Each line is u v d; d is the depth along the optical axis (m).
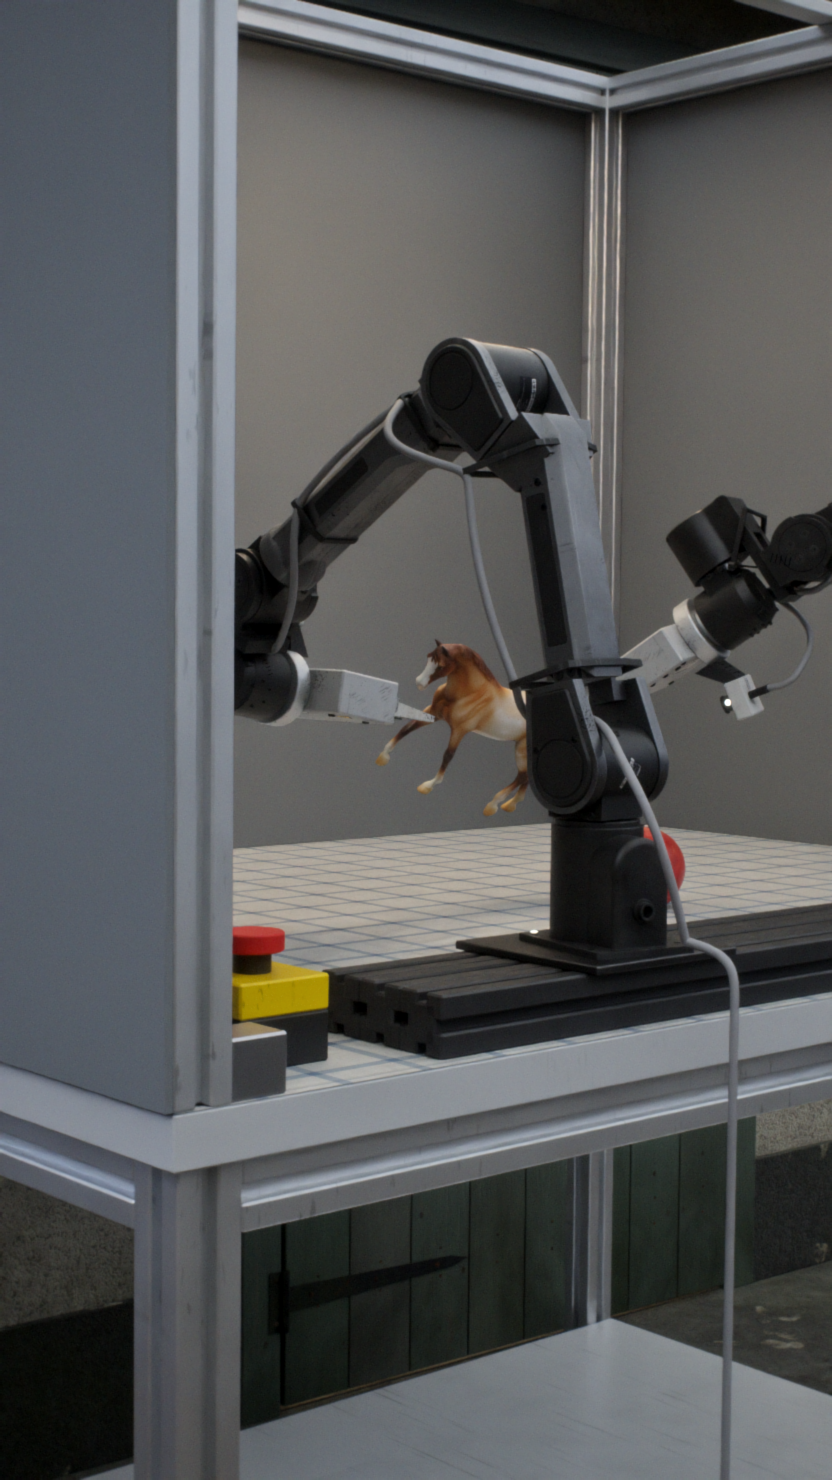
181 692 1.149
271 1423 2.449
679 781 2.719
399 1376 3.247
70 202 1.197
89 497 1.192
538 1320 3.404
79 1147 1.253
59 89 1.202
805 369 2.546
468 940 1.484
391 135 2.540
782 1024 1.502
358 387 2.528
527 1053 1.338
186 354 1.139
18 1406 2.817
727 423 2.639
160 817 1.150
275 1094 1.210
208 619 1.163
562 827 1.452
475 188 2.633
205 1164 1.176
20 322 1.242
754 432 2.607
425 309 2.590
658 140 2.709
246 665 1.684
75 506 1.204
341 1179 1.262
